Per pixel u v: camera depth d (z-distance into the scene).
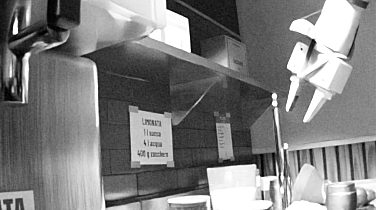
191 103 1.128
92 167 0.316
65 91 0.302
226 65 1.212
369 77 1.476
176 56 0.854
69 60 0.312
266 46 1.744
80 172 0.303
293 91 0.669
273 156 1.680
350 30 0.593
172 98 1.167
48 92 0.286
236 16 1.820
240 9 1.834
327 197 0.897
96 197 0.314
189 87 1.138
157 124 1.101
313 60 0.624
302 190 1.015
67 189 0.287
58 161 0.284
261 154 1.712
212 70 1.015
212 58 1.246
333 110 1.549
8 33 0.192
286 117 1.660
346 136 1.507
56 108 0.291
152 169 1.053
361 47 1.504
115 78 0.973
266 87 1.383
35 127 0.270
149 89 1.098
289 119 1.652
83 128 0.314
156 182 1.059
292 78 0.669
